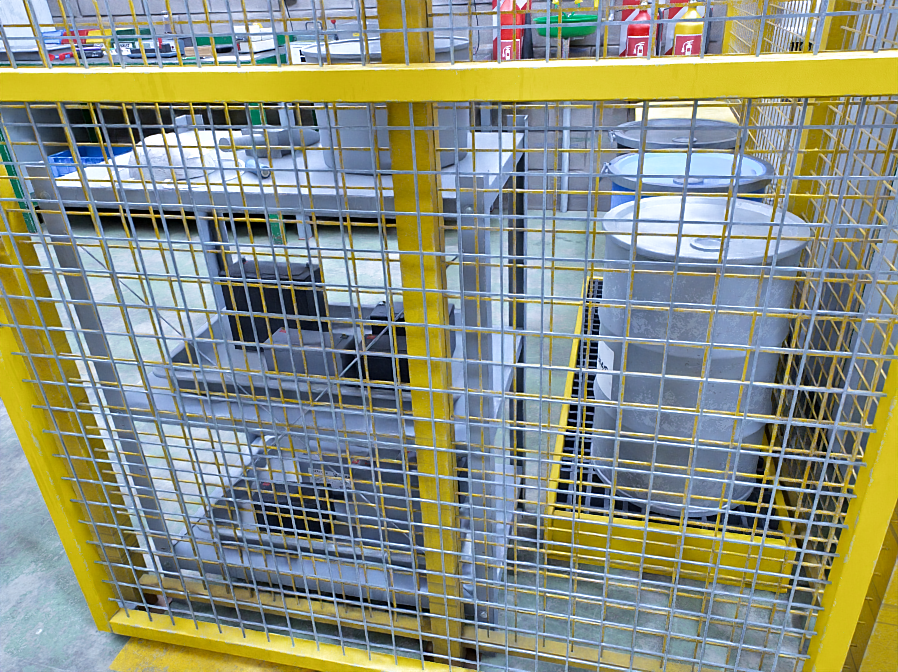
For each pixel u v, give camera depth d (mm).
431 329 940
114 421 1251
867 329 1534
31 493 1810
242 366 1333
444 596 1116
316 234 937
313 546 1347
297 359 1207
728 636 1336
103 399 2206
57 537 1660
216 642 1297
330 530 1445
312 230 3611
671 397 1326
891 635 1004
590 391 1895
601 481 1584
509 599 1433
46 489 1197
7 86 843
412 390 997
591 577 1475
